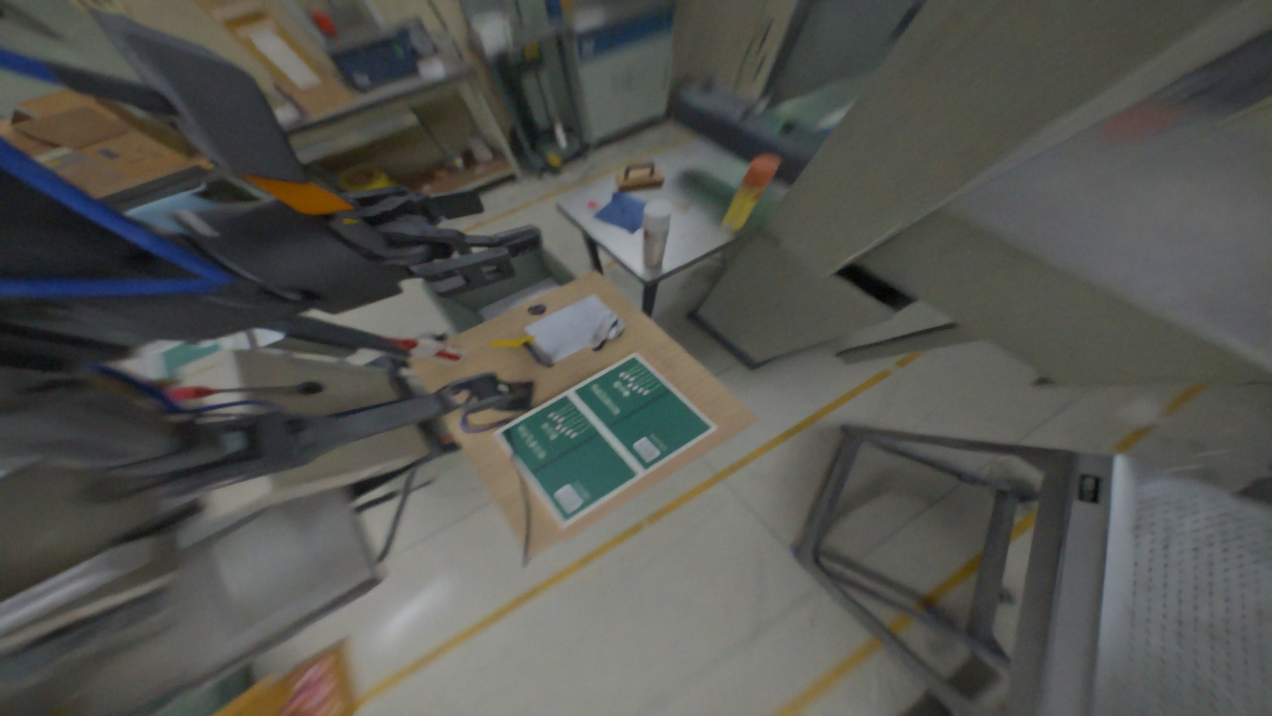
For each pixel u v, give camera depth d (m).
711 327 1.488
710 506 1.227
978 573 1.031
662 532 1.200
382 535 1.257
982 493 1.188
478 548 1.216
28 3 0.990
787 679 1.004
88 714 1.077
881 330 1.498
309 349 0.466
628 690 1.017
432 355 0.541
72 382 0.125
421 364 0.635
